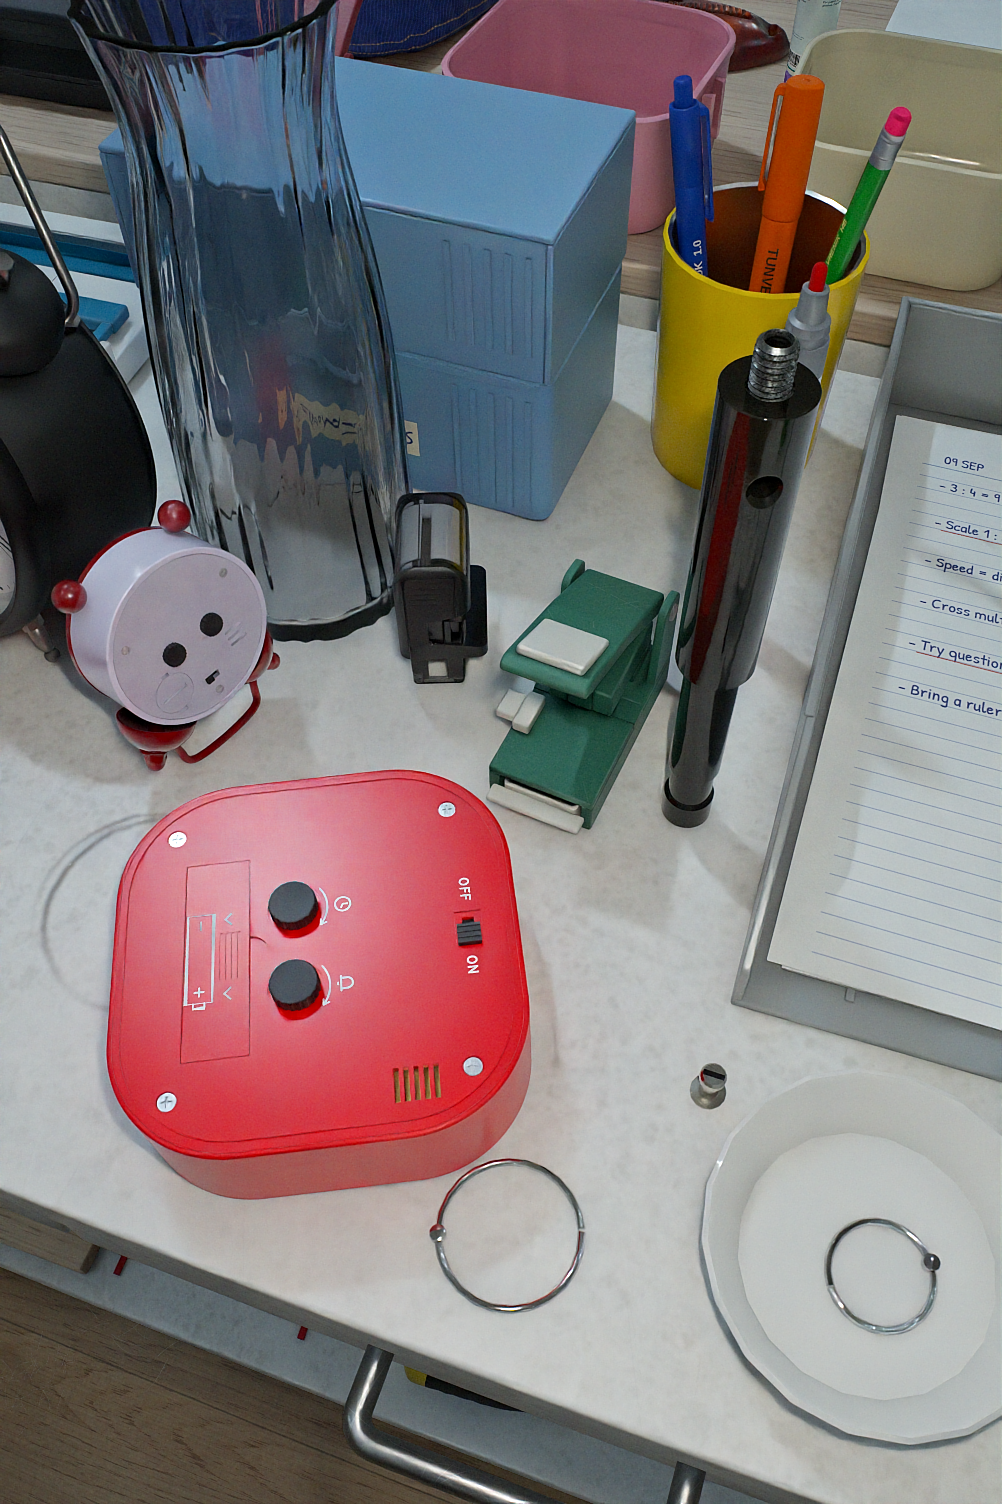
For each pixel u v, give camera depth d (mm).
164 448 503
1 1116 344
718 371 436
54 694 430
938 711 415
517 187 391
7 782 409
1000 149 565
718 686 331
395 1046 314
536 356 412
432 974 325
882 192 499
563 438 458
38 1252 729
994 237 503
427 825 352
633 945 374
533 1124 342
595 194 402
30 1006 363
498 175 396
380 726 421
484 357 421
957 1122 323
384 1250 323
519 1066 317
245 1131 303
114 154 411
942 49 544
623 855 392
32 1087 349
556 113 418
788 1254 318
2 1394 966
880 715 414
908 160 485
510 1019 318
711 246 461
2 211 586
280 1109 306
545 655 344
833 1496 290
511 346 412
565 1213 329
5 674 436
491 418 440
